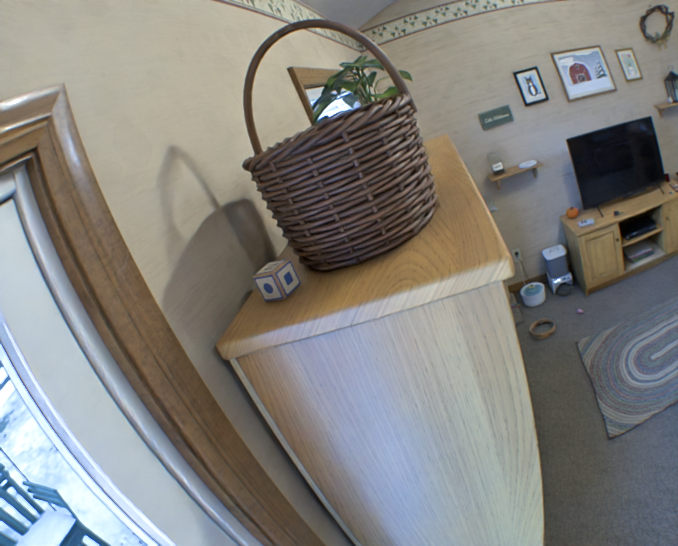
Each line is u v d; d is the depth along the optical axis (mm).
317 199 464
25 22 288
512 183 3378
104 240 363
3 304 261
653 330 2361
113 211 401
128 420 369
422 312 415
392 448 489
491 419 453
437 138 1092
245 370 477
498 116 3177
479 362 427
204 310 503
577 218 3161
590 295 3149
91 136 388
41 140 304
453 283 386
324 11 2053
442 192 626
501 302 398
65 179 329
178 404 394
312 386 470
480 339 417
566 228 3264
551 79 2982
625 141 2791
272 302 501
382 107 451
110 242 368
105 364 354
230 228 618
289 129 996
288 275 498
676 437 1522
